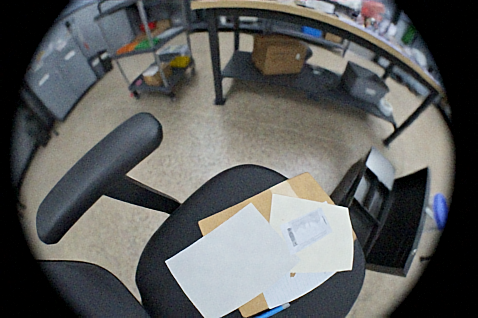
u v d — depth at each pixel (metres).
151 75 1.003
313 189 0.316
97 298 0.110
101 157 0.144
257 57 1.006
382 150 0.939
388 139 0.919
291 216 0.263
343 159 0.907
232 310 0.180
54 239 0.091
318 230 0.248
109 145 0.153
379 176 0.554
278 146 0.964
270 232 0.248
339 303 0.169
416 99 1.543
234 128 1.041
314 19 0.486
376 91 0.799
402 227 0.357
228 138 0.999
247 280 0.209
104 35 0.637
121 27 1.864
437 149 0.937
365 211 0.496
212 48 0.771
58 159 0.944
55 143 1.058
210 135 1.014
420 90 1.399
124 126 0.170
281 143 0.975
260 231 0.252
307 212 0.271
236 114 1.107
